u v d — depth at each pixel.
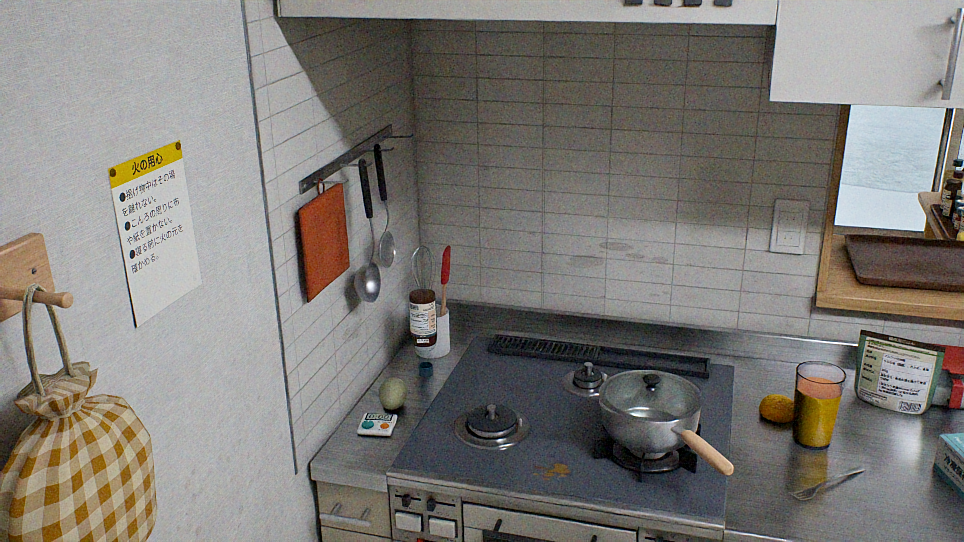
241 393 1.430
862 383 1.827
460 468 1.633
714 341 2.029
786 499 1.548
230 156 1.336
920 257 2.083
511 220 2.084
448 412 1.811
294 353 1.592
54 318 0.918
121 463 0.974
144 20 1.119
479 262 2.148
